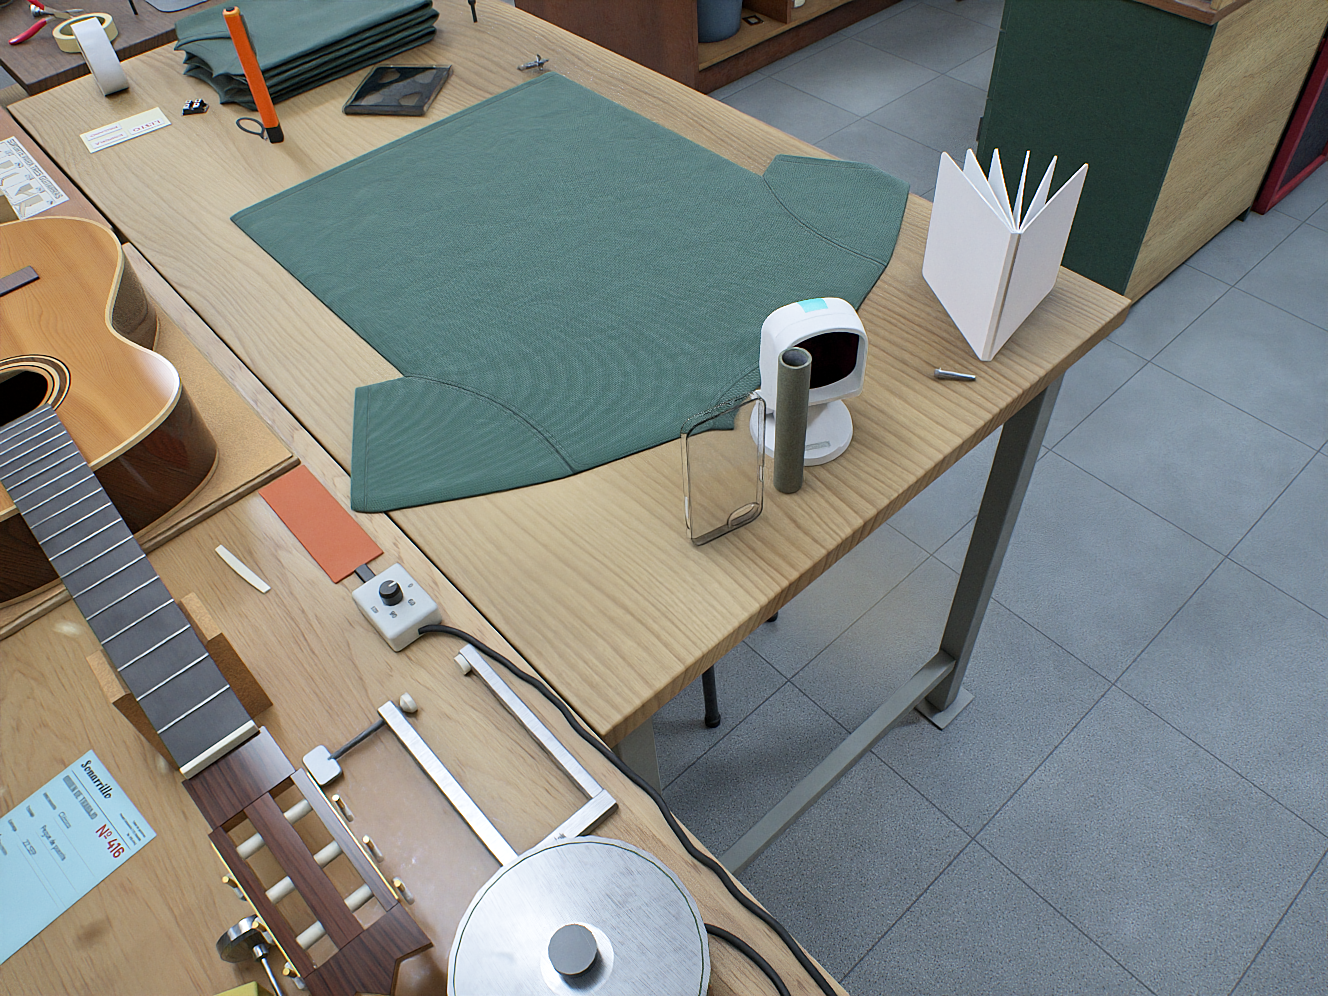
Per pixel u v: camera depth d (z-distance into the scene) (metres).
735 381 0.996
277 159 1.342
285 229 1.218
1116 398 2.160
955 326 1.040
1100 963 1.407
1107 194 2.084
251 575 0.864
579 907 0.546
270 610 0.842
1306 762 1.588
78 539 0.754
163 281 1.168
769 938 0.647
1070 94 2.021
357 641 0.817
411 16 1.514
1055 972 1.403
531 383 1.007
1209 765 1.595
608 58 1.488
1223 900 1.453
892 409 0.964
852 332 0.819
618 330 1.055
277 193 1.271
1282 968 1.385
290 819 0.624
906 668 1.745
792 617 1.827
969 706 1.690
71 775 0.746
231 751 0.636
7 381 1.038
